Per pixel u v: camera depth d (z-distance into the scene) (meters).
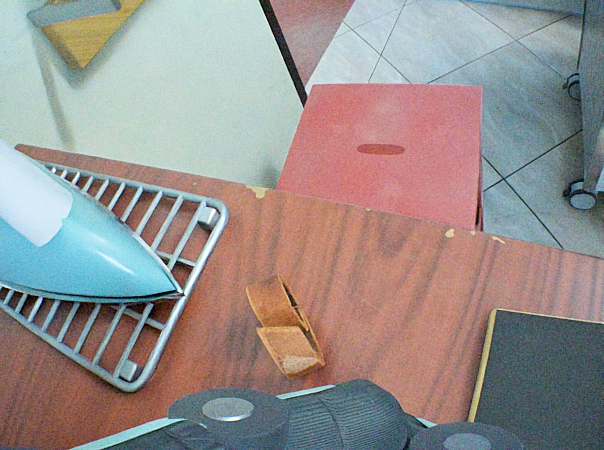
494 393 0.199
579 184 0.972
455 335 0.229
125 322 0.288
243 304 0.272
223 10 0.754
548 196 1.056
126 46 0.591
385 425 0.081
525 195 1.077
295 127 1.072
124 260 0.246
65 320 0.303
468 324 0.230
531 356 0.202
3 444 0.262
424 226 0.266
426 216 0.612
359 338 0.243
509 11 1.442
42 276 0.271
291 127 1.055
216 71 0.780
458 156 0.646
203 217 0.302
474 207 0.599
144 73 0.635
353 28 1.589
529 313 0.215
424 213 0.615
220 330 0.267
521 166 1.121
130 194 0.348
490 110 1.238
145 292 0.264
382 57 1.465
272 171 1.022
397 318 0.243
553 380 0.193
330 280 0.265
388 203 0.638
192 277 0.278
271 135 0.987
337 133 0.729
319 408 0.080
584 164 0.964
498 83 1.282
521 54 1.320
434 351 0.228
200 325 0.273
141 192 0.332
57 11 0.411
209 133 0.803
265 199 0.308
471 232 0.256
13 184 0.213
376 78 1.419
